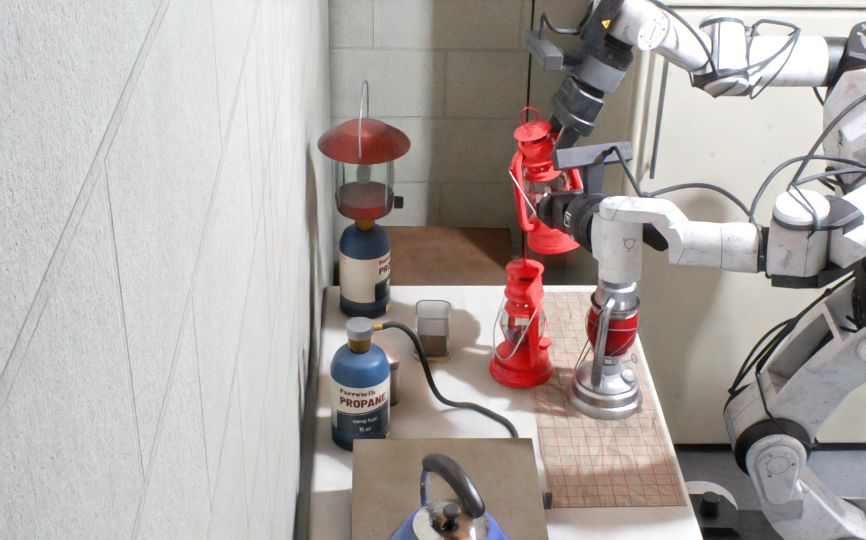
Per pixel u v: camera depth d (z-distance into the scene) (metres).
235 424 1.128
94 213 0.562
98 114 0.570
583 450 2.111
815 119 2.777
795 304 3.029
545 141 2.112
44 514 0.477
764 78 2.235
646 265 2.953
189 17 0.850
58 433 0.498
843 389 2.325
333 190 3.658
